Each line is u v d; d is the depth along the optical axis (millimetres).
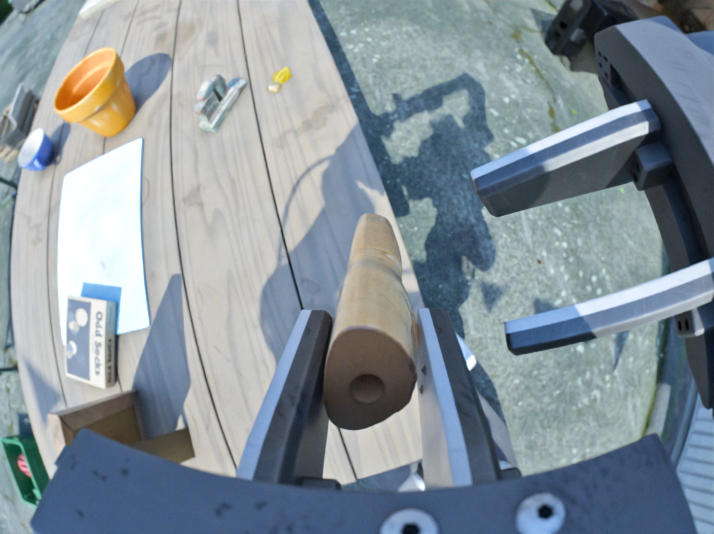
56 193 415
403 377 64
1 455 793
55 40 1554
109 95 351
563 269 1188
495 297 1152
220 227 410
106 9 559
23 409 916
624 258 1213
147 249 399
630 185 1317
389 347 61
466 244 1194
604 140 61
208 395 360
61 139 443
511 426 1037
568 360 1099
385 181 1240
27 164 363
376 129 1296
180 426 347
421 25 1487
